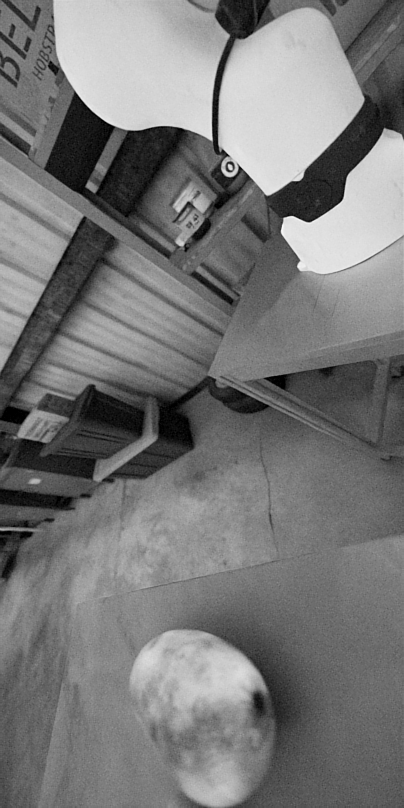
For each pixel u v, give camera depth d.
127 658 0.256
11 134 0.814
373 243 0.308
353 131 0.235
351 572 0.161
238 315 0.512
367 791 0.117
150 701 0.156
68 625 1.812
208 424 1.799
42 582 2.517
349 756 0.126
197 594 0.234
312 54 0.201
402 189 0.272
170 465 1.891
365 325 0.274
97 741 0.233
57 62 0.602
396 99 0.975
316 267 0.375
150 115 0.254
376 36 0.509
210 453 1.621
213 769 0.121
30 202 1.107
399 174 0.263
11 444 2.528
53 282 1.360
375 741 0.123
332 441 1.072
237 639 0.190
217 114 0.233
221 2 0.775
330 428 0.656
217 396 1.396
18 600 2.739
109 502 2.324
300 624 0.167
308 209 0.290
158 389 2.114
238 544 1.151
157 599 0.266
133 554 1.676
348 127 0.233
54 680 1.617
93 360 1.805
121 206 1.002
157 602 0.264
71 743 0.254
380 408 0.865
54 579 2.353
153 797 0.178
